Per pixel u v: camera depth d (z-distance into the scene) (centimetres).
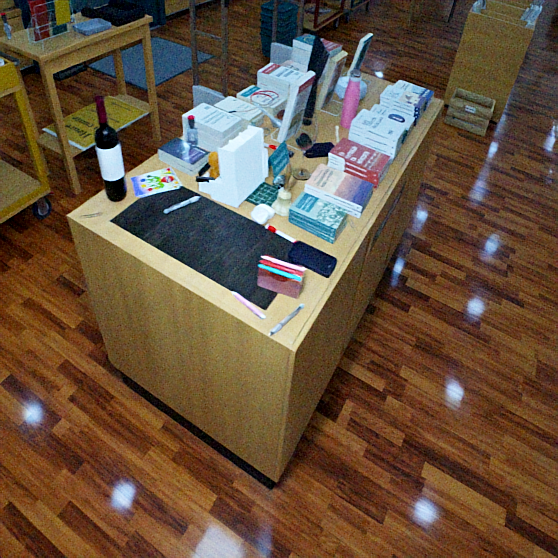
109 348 176.5
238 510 159.0
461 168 347.2
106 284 146.7
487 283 256.7
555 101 474.1
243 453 159.7
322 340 138.7
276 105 194.2
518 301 248.7
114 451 169.0
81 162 302.5
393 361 211.8
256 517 157.9
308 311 118.8
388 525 160.1
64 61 236.5
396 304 238.0
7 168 257.4
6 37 234.9
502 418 195.4
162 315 136.6
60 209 265.7
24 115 217.8
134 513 154.5
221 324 120.8
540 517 166.3
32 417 174.6
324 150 175.3
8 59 215.1
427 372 209.2
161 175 155.0
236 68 442.8
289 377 116.7
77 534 147.7
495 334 229.8
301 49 232.7
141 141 328.6
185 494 160.9
